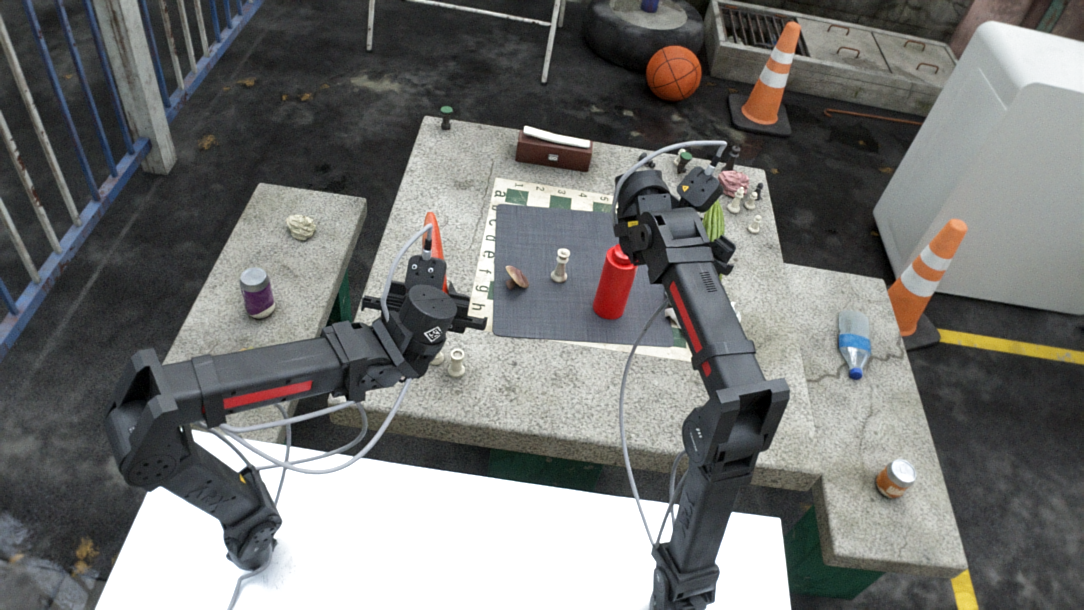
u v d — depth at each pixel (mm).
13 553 1643
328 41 3298
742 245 1587
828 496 1528
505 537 1104
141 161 2429
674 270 857
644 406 1273
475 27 3532
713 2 3663
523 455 1801
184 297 2221
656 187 938
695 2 3773
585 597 1057
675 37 3315
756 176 1763
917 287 2326
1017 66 2063
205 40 2772
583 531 1126
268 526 949
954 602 1848
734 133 3181
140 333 2112
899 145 3299
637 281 1471
